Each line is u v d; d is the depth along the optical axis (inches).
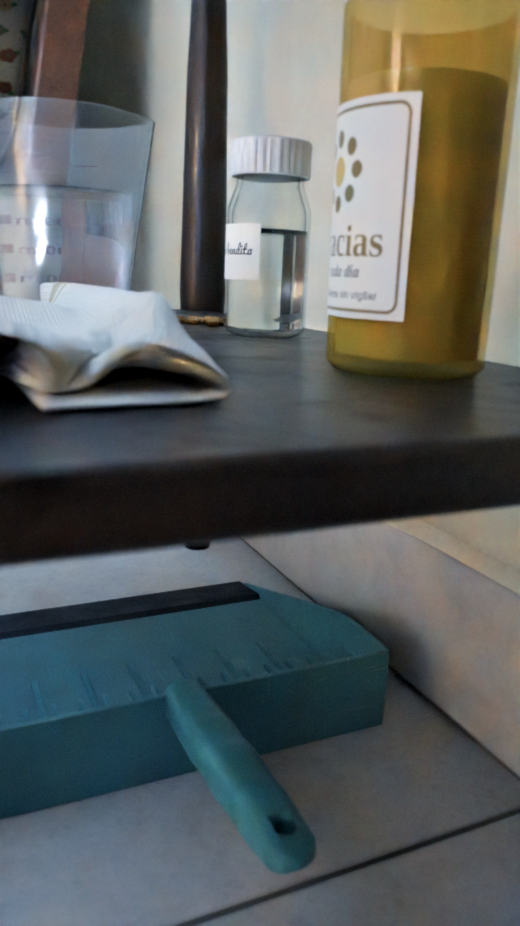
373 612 19.71
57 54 32.31
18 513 4.95
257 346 13.75
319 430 6.60
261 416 7.13
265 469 5.66
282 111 23.21
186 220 24.04
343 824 13.74
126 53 39.10
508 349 14.90
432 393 9.00
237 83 26.23
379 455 6.09
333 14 20.09
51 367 6.98
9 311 10.49
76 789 13.95
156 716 14.29
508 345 14.90
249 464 5.61
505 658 15.17
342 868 12.74
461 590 16.32
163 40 33.40
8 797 13.40
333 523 6.05
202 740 12.60
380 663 16.36
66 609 21.66
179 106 31.98
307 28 21.44
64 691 17.37
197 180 23.55
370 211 9.75
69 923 11.40
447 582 16.76
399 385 9.55
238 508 5.63
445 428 6.93
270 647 19.83
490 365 12.27
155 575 24.53
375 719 16.70
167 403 7.35
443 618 16.97
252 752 12.09
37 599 22.42
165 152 34.14
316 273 21.90
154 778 14.61
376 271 9.85
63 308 11.01
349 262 10.14
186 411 7.22
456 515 16.73
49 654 18.96
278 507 5.78
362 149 9.69
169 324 7.87
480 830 13.71
